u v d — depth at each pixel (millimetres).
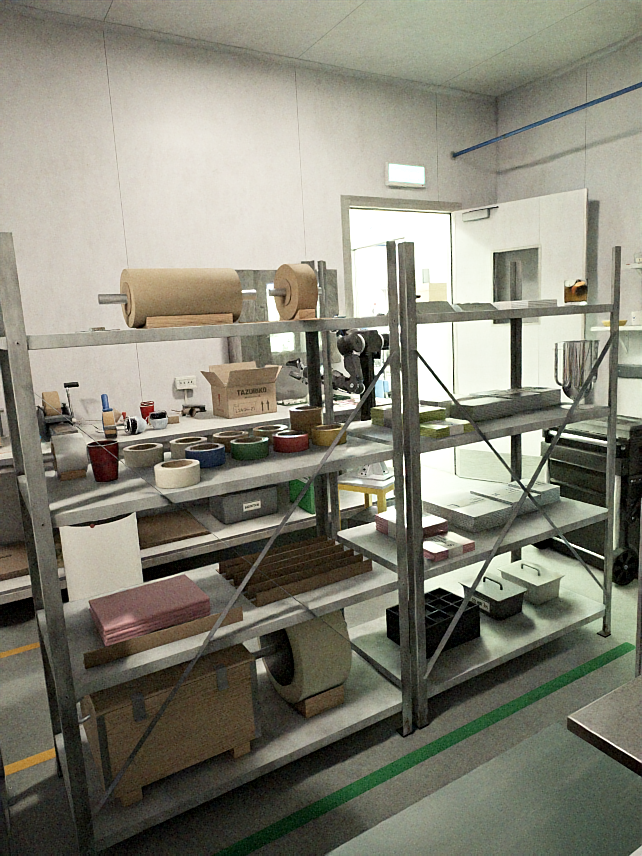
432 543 1989
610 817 588
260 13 3143
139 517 3526
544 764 661
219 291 1477
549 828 580
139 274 1397
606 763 658
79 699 1633
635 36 3640
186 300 1439
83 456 1583
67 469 1575
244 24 3248
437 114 4333
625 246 3880
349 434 2043
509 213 4214
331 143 3926
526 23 3417
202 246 3570
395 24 3343
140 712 1496
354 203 4064
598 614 2342
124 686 1546
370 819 1576
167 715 1537
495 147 4651
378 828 591
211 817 1611
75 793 1368
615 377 2214
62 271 3200
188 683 1557
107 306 3336
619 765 654
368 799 1642
